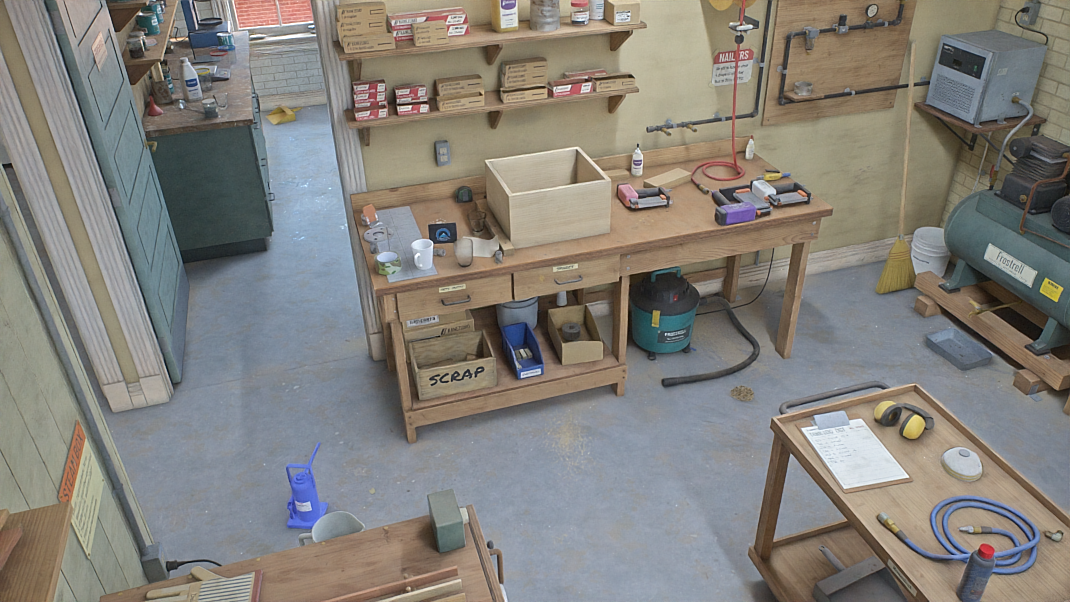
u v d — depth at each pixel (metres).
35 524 1.173
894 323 4.464
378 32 3.314
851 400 2.694
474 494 3.453
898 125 4.573
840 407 2.695
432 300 3.319
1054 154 3.788
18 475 1.542
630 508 3.368
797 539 3.014
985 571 1.983
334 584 1.689
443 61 3.601
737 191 3.760
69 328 4.592
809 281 4.853
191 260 5.198
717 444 3.681
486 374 3.674
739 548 3.182
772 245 3.758
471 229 3.610
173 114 4.922
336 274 5.040
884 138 4.590
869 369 4.123
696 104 4.105
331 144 6.882
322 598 1.661
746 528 3.266
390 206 3.825
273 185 6.194
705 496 3.416
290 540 3.262
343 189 3.789
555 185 3.791
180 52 6.092
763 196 3.764
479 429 3.801
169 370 4.079
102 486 2.007
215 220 5.104
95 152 3.804
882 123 4.531
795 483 3.468
